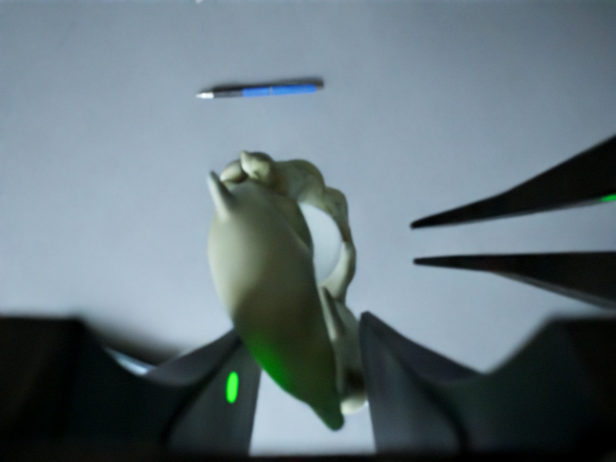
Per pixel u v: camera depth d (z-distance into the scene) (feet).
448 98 1.693
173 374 0.264
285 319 0.323
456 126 1.685
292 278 0.339
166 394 0.200
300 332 0.323
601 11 1.737
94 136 1.654
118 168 1.646
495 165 1.675
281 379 0.326
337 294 0.625
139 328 1.600
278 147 1.664
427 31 1.714
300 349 0.321
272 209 0.394
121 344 1.594
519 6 1.731
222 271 0.351
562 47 1.720
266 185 0.509
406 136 1.678
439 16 1.720
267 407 1.586
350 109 1.682
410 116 1.684
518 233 1.655
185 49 1.689
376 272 1.633
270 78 1.686
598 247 1.657
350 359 0.480
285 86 1.652
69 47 1.681
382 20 1.714
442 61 1.705
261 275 0.333
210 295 1.614
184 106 1.670
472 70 1.705
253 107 1.675
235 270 0.341
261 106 1.676
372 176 1.662
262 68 1.688
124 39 1.688
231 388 0.318
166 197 1.641
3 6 1.690
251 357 0.403
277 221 0.377
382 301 1.625
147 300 1.608
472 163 1.674
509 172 1.674
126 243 1.624
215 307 1.611
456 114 1.689
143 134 1.658
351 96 1.686
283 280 0.334
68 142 1.650
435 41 1.711
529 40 1.720
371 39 1.707
